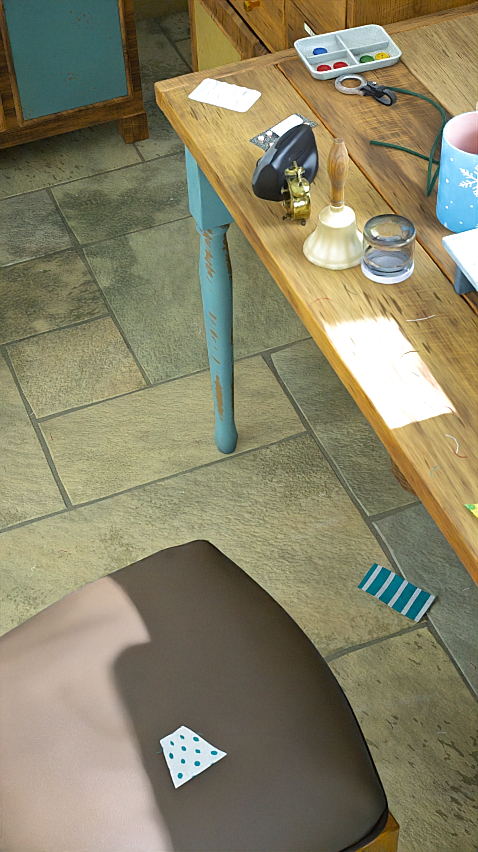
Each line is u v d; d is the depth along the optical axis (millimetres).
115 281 2840
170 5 3575
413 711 2100
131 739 1551
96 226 2970
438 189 1701
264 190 1747
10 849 1475
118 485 2444
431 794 2001
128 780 1515
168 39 3506
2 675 1618
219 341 2277
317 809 1490
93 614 1679
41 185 3083
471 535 1366
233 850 1461
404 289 1631
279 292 2796
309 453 2482
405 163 1809
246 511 2392
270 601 1698
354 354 1556
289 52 2011
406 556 2310
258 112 1904
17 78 2953
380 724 2086
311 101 1919
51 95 3014
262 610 1681
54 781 1518
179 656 1625
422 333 1576
